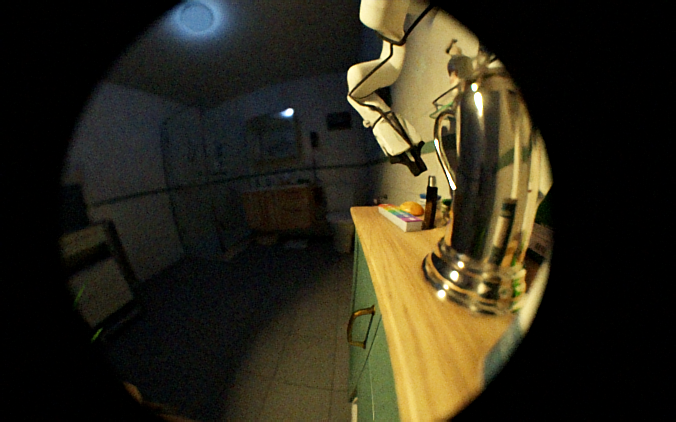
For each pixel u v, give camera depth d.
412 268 0.172
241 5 0.518
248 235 2.233
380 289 0.154
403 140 0.312
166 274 1.427
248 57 1.152
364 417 0.139
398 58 0.218
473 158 0.087
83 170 0.592
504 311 0.060
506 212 0.067
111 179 0.917
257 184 2.188
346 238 1.647
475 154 0.084
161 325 0.749
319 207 2.206
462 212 0.107
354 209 0.521
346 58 1.290
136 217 1.223
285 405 0.399
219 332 0.790
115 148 0.907
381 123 0.326
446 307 0.101
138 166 1.216
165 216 1.623
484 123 0.068
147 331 0.662
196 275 1.437
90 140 0.627
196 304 1.024
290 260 1.711
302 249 1.958
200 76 1.237
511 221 0.065
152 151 1.372
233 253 1.866
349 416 0.331
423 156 0.562
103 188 0.836
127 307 0.715
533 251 0.095
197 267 1.603
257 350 0.688
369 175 1.776
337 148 1.927
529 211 0.054
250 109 1.981
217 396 0.402
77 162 0.547
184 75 1.114
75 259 0.463
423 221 0.332
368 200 1.947
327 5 0.594
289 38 0.964
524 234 0.059
